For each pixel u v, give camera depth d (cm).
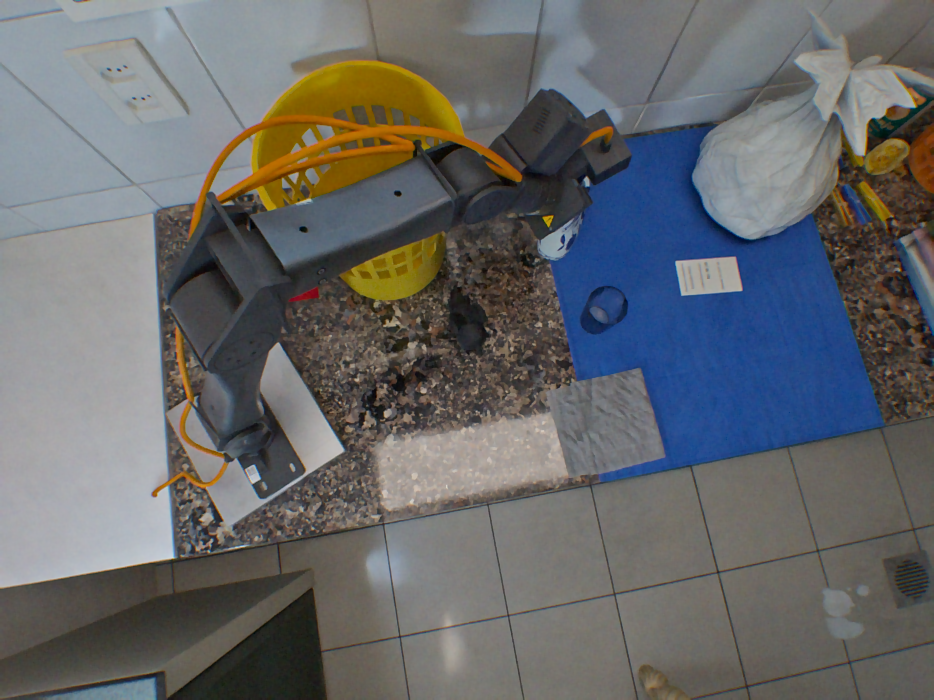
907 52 82.1
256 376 52.3
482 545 162.7
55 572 75.9
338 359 82.1
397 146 46.0
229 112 69.5
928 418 171.9
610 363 82.0
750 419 80.3
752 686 154.4
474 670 155.0
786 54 78.0
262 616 117.7
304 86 62.1
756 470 168.0
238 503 76.0
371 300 84.2
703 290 84.5
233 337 41.2
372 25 60.6
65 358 82.8
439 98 61.3
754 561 162.0
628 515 164.8
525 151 51.5
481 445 79.4
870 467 168.4
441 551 162.2
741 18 69.3
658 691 143.9
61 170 74.0
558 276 85.0
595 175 59.2
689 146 90.3
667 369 81.9
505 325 83.4
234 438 64.2
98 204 83.4
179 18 54.9
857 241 87.0
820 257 86.1
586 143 59.4
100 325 84.0
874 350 83.0
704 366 82.0
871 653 156.4
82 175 75.9
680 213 87.6
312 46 61.8
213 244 40.1
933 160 84.7
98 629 118.1
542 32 66.0
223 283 43.1
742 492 166.5
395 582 160.1
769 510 165.3
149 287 85.5
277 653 123.3
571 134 51.0
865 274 85.7
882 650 156.5
